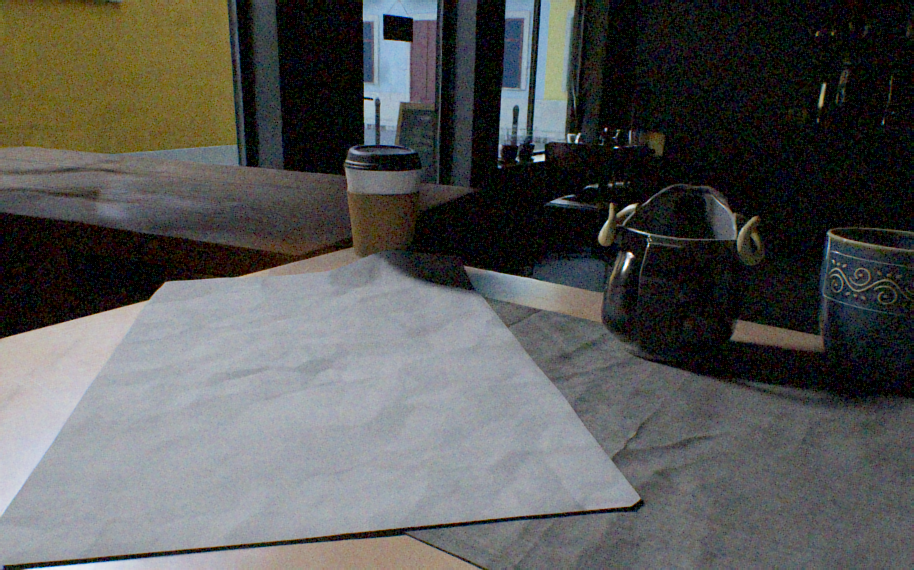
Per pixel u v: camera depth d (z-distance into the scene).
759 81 4.991
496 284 0.595
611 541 0.266
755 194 5.195
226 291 0.551
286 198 0.974
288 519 0.272
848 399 0.393
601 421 0.357
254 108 2.867
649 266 0.413
